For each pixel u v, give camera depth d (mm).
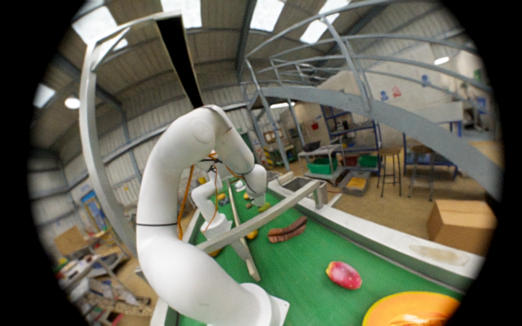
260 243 357
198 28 1685
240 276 236
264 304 115
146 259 65
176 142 113
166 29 181
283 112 4771
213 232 436
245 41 2527
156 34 1157
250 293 126
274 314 100
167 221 140
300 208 451
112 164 2095
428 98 770
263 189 350
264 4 1544
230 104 4073
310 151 2089
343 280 123
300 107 3762
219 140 211
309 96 1288
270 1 1464
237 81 4187
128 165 2469
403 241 108
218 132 201
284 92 1661
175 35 230
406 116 456
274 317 95
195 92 716
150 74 2137
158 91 2810
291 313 114
